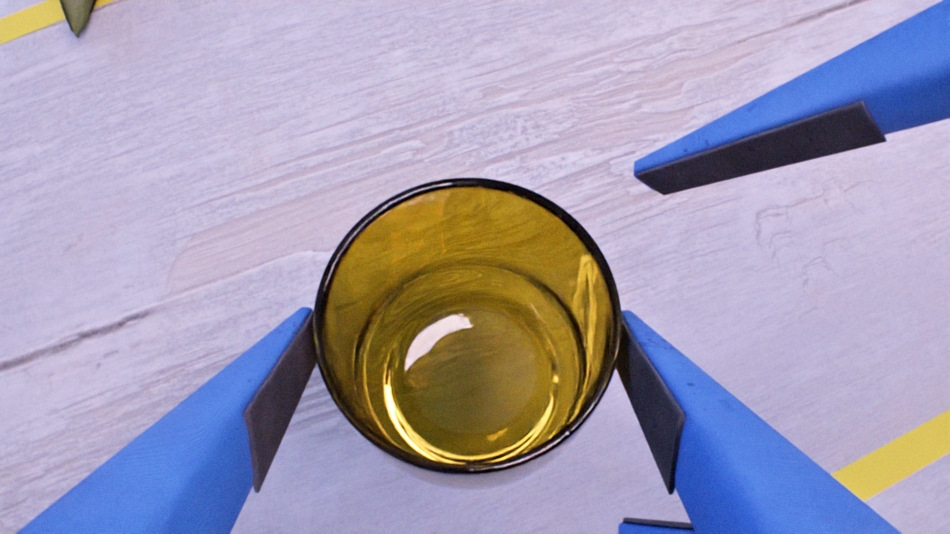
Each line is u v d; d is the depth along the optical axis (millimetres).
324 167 318
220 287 300
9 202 306
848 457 292
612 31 346
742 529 94
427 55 337
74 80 325
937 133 340
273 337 152
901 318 311
